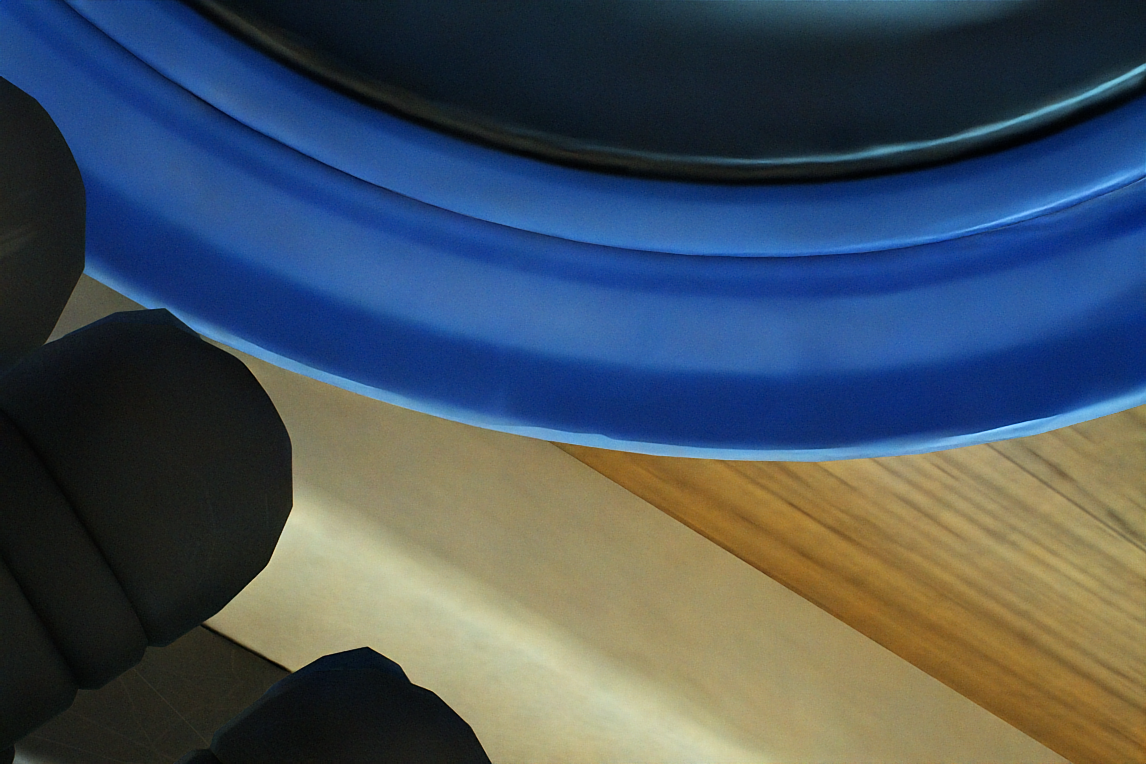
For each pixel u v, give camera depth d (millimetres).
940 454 300
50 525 131
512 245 264
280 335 254
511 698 314
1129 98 235
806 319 255
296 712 145
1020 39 234
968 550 316
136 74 254
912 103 245
